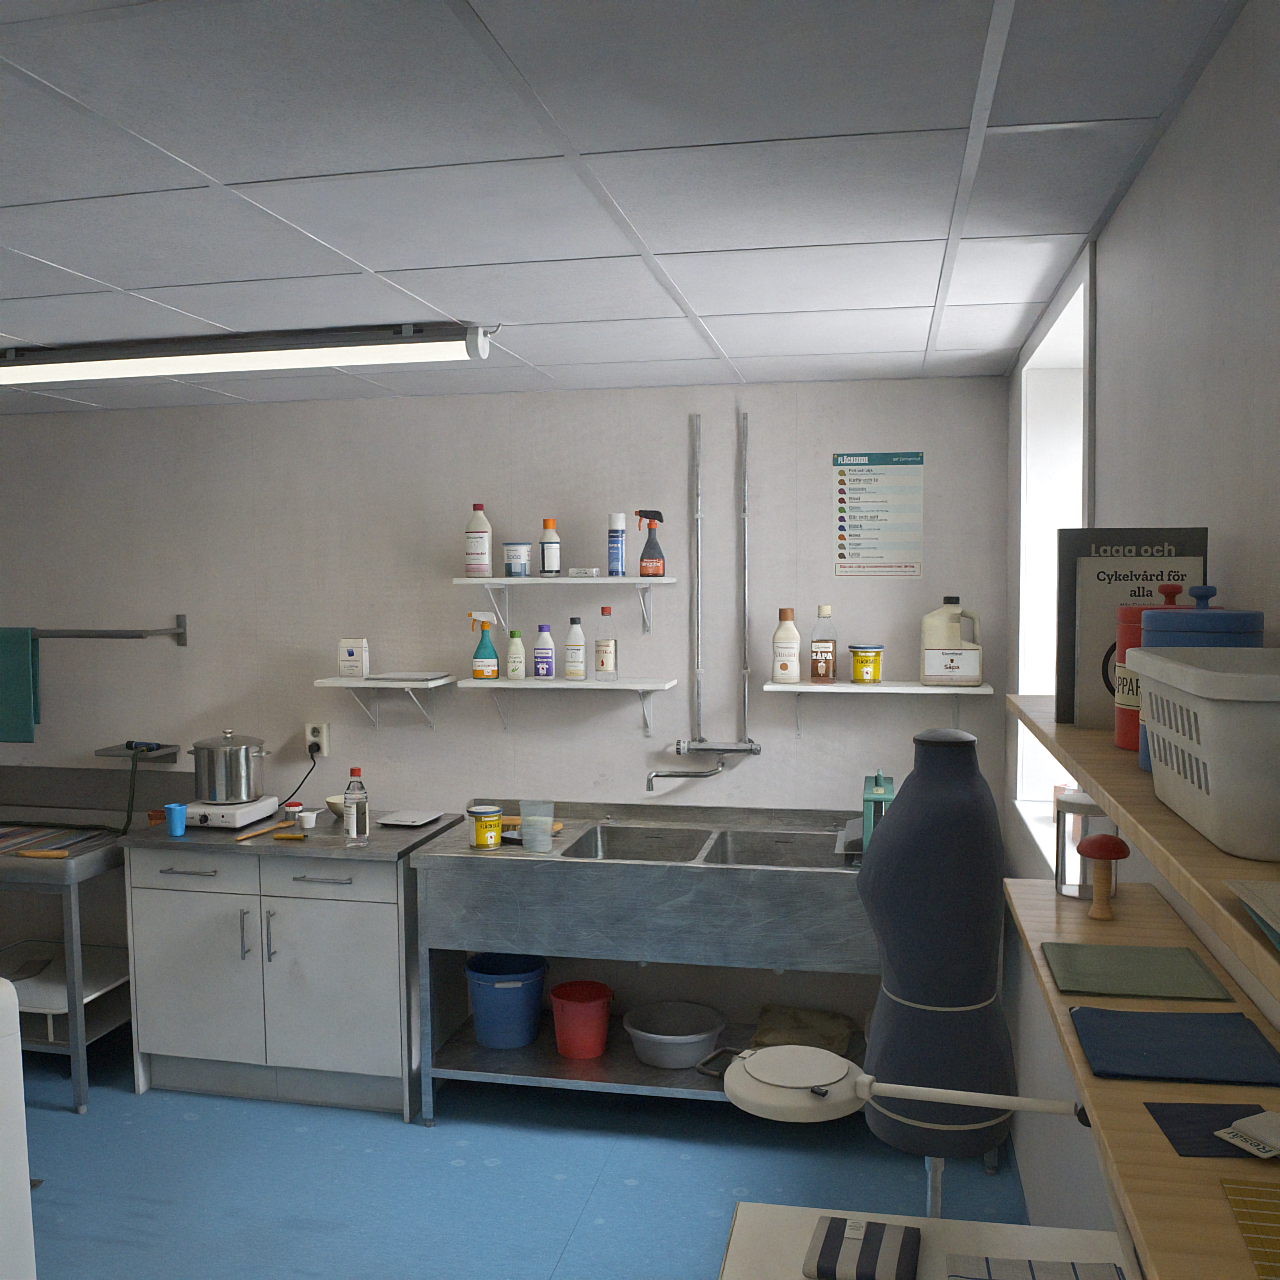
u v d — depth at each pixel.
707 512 4.138
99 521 4.604
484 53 1.464
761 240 2.317
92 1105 3.969
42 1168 3.529
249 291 2.695
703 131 1.736
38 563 4.669
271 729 4.511
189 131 1.707
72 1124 3.826
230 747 4.121
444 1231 3.212
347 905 3.859
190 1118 3.884
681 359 3.617
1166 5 1.327
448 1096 4.068
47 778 4.703
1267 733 0.733
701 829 4.105
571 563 4.244
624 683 4.014
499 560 4.295
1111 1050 1.141
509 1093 4.092
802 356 3.562
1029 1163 3.163
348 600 4.418
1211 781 0.778
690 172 1.917
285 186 1.964
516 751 4.325
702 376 3.937
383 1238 3.175
